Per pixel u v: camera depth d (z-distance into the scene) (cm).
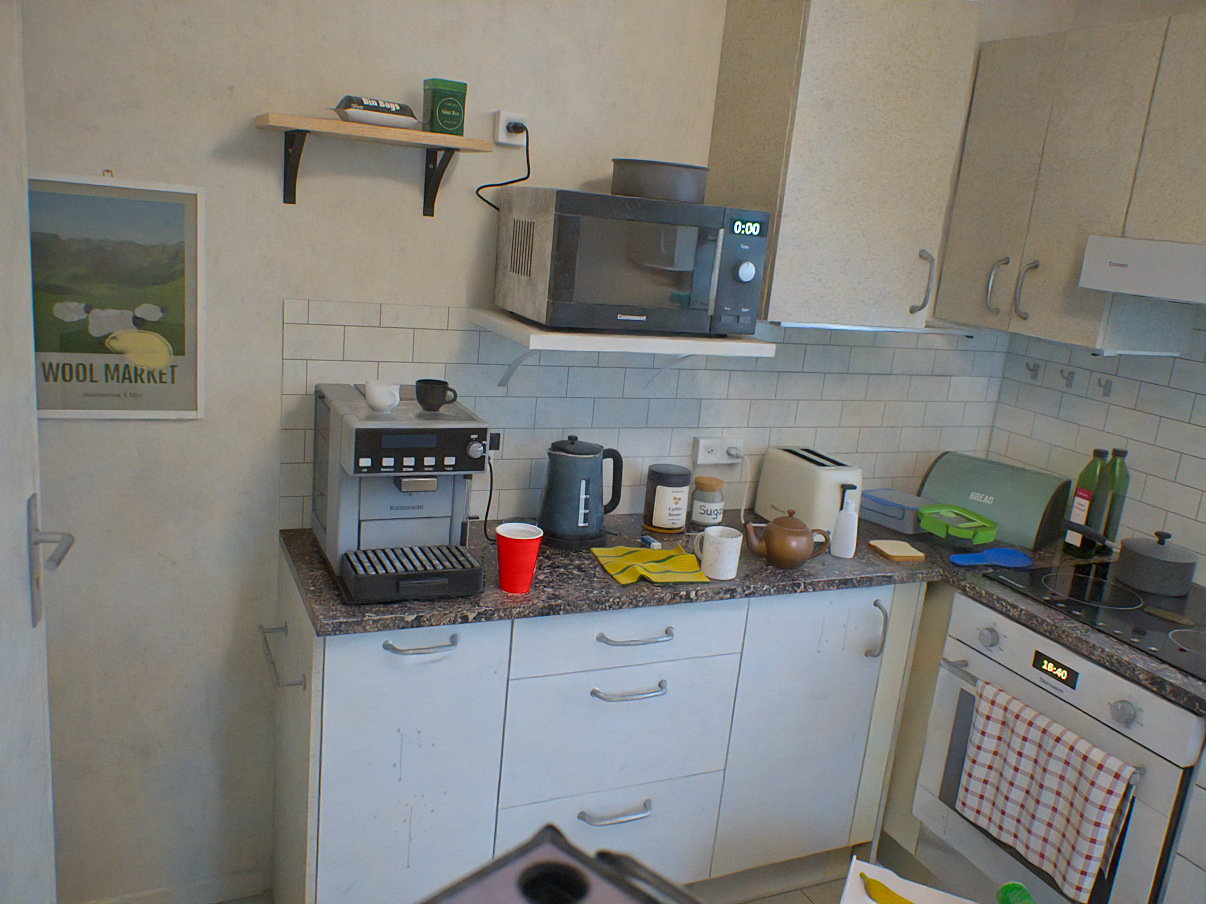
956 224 266.9
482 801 201.2
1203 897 182.0
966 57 219.6
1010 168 250.3
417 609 181.7
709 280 201.9
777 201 211.2
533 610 190.0
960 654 229.1
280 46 191.9
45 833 174.4
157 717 215.7
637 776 216.5
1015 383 290.1
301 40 193.2
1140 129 218.1
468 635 190.0
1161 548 230.9
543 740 203.6
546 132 218.2
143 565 206.2
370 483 186.8
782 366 260.0
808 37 201.9
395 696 186.9
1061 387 275.8
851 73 208.3
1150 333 235.4
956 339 282.8
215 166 192.6
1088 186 230.1
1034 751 202.9
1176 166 210.8
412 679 187.5
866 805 250.2
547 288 191.1
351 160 202.7
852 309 224.4
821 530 225.2
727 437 256.2
